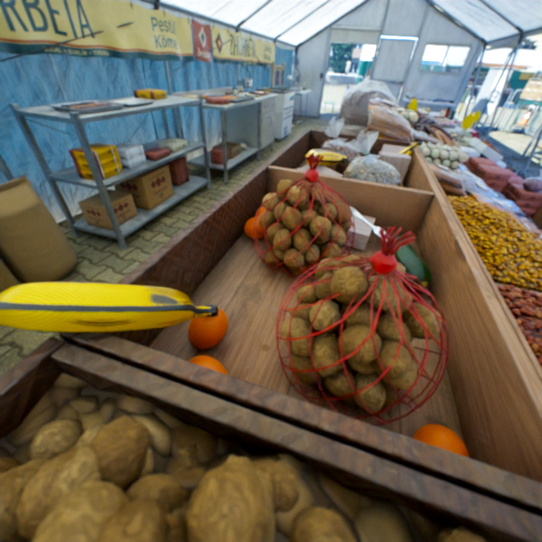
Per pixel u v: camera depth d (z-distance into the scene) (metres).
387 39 6.506
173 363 0.196
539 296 0.526
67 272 1.764
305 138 0.906
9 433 0.178
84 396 0.202
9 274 1.488
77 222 2.114
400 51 6.564
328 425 0.169
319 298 0.263
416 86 6.878
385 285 0.210
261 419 0.169
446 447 0.209
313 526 0.114
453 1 5.049
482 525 0.137
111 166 1.862
